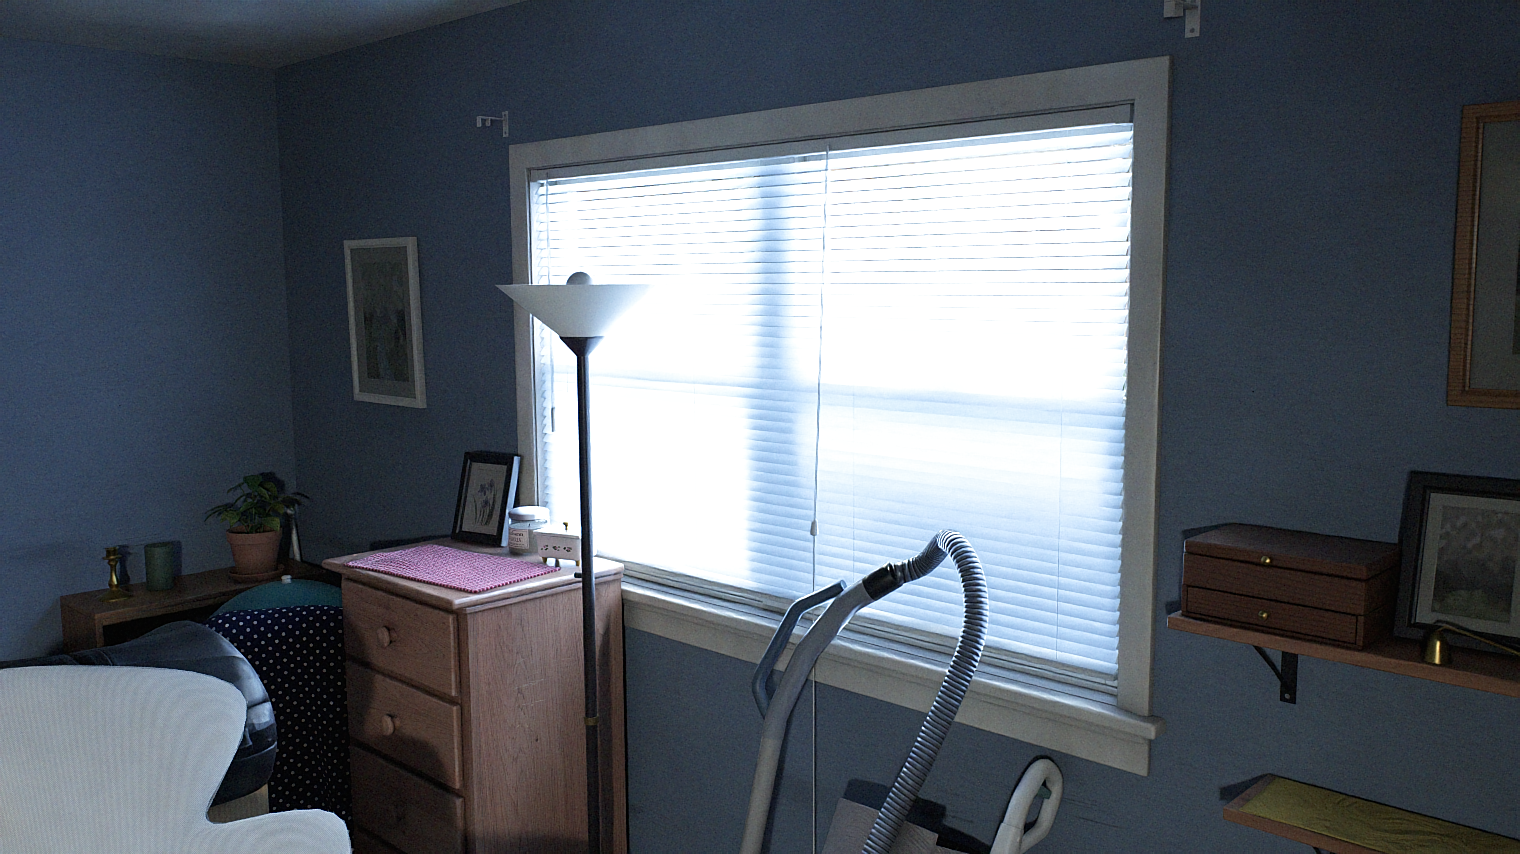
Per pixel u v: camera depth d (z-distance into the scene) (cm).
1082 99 193.3
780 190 242.0
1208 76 180.1
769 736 229.2
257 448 385.6
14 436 336.6
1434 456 163.9
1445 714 165.8
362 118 346.6
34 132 334.4
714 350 258.9
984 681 212.3
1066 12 194.8
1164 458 190.2
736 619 253.2
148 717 161.5
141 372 359.1
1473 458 160.7
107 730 157.6
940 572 223.6
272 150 381.7
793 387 244.1
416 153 328.9
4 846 144.0
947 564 222.1
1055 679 212.1
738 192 250.1
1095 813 204.3
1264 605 163.3
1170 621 171.5
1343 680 174.6
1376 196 165.9
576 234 287.0
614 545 288.2
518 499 310.8
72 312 344.6
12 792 147.5
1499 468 158.7
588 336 238.0
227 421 378.2
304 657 291.2
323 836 165.8
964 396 216.8
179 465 368.9
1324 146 169.9
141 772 157.0
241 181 375.6
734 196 250.3
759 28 240.1
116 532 357.5
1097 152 194.9
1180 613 172.7
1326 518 174.2
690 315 264.0
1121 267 193.1
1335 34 167.6
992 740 217.2
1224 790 188.4
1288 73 172.3
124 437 357.1
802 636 240.7
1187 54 182.0
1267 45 174.0
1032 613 211.1
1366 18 164.8
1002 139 213.8
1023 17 200.2
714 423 260.5
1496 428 158.5
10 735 151.0
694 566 269.0
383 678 271.3
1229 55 177.8
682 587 277.0
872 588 223.2
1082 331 199.1
